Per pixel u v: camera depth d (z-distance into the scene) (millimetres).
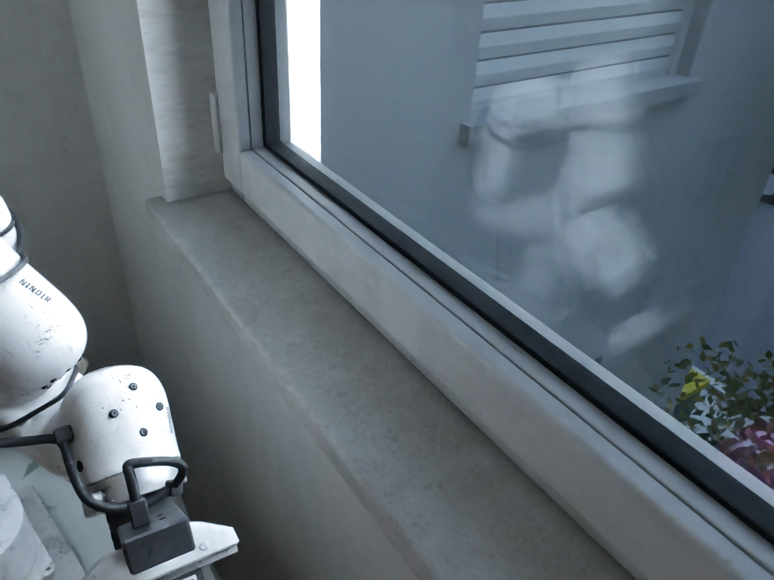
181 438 1394
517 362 502
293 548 858
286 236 829
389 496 512
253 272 776
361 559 647
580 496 450
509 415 494
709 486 401
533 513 505
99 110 1153
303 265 794
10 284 465
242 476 996
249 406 847
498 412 505
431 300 567
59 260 1335
